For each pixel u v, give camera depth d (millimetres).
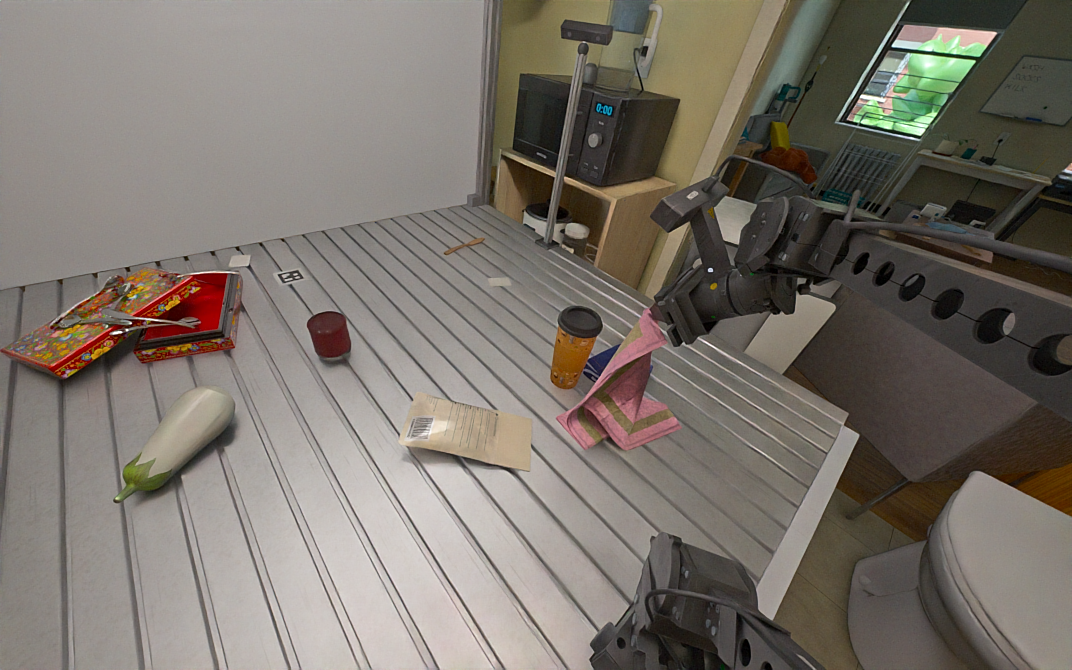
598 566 510
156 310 705
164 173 838
